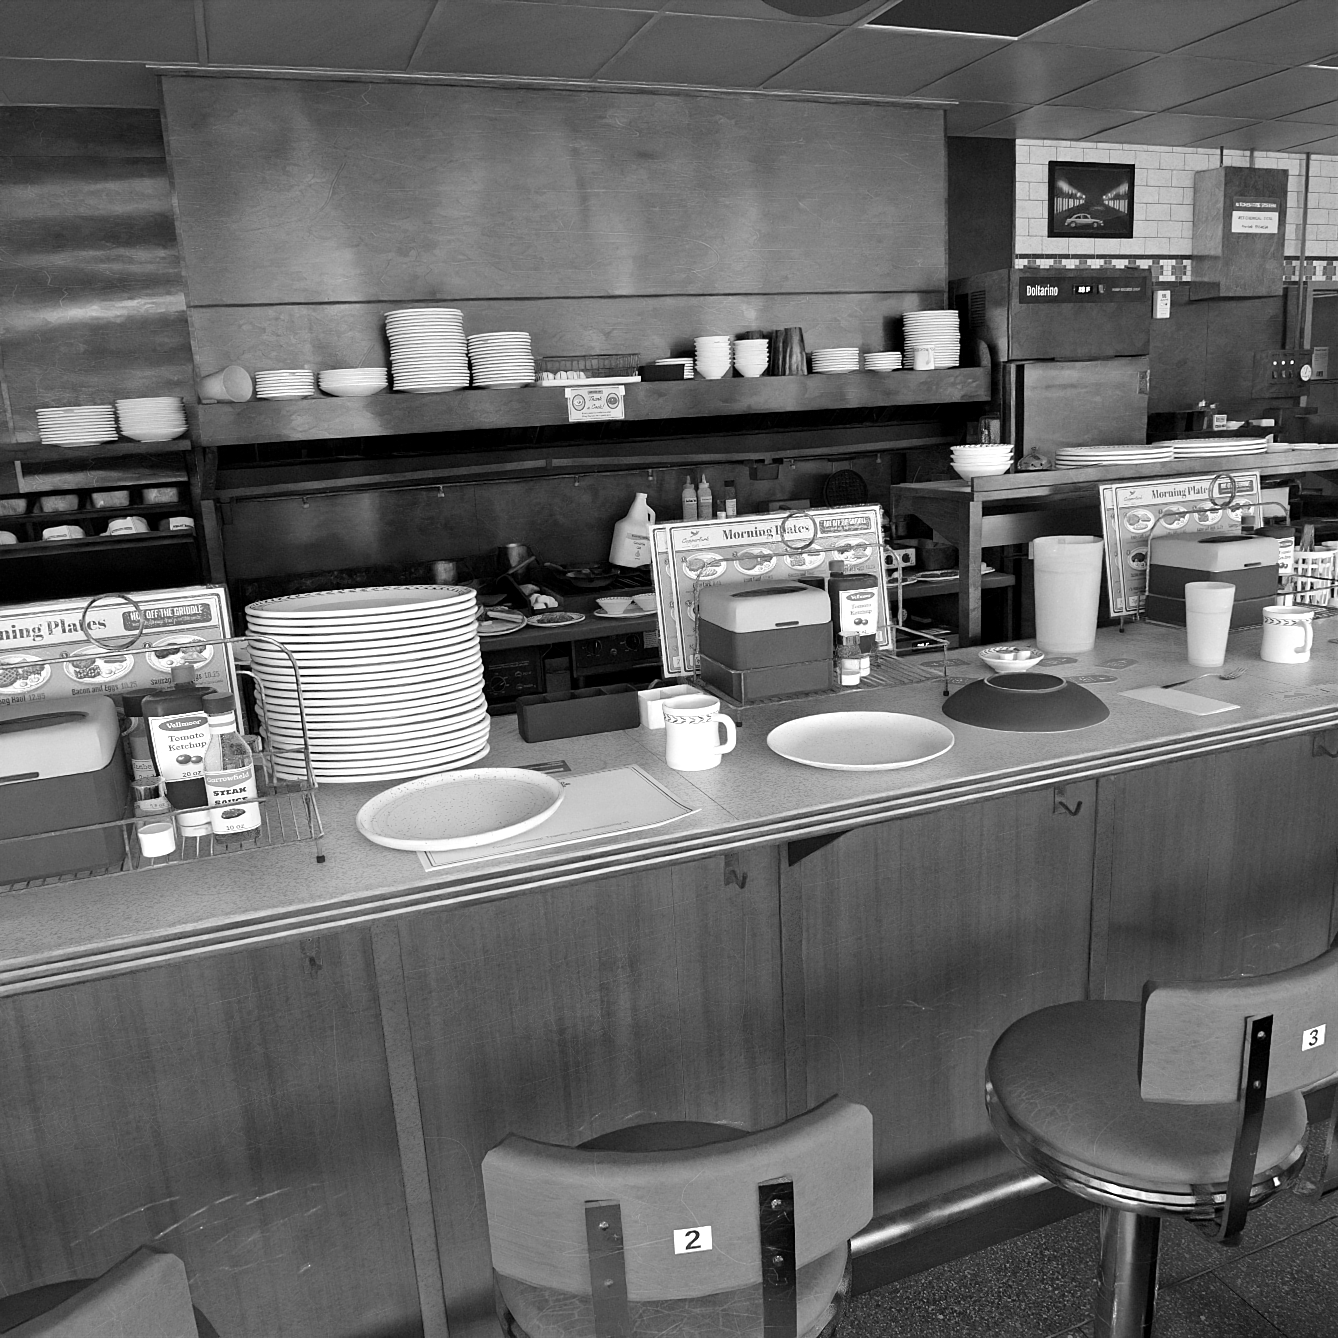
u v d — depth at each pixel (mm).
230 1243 1531
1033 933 1947
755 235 4192
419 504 4380
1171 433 5369
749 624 1755
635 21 3248
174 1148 1477
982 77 4013
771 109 4119
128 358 3916
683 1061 1738
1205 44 3721
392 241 3741
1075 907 1971
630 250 4035
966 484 2423
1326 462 2555
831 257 4320
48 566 3735
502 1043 1620
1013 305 4266
